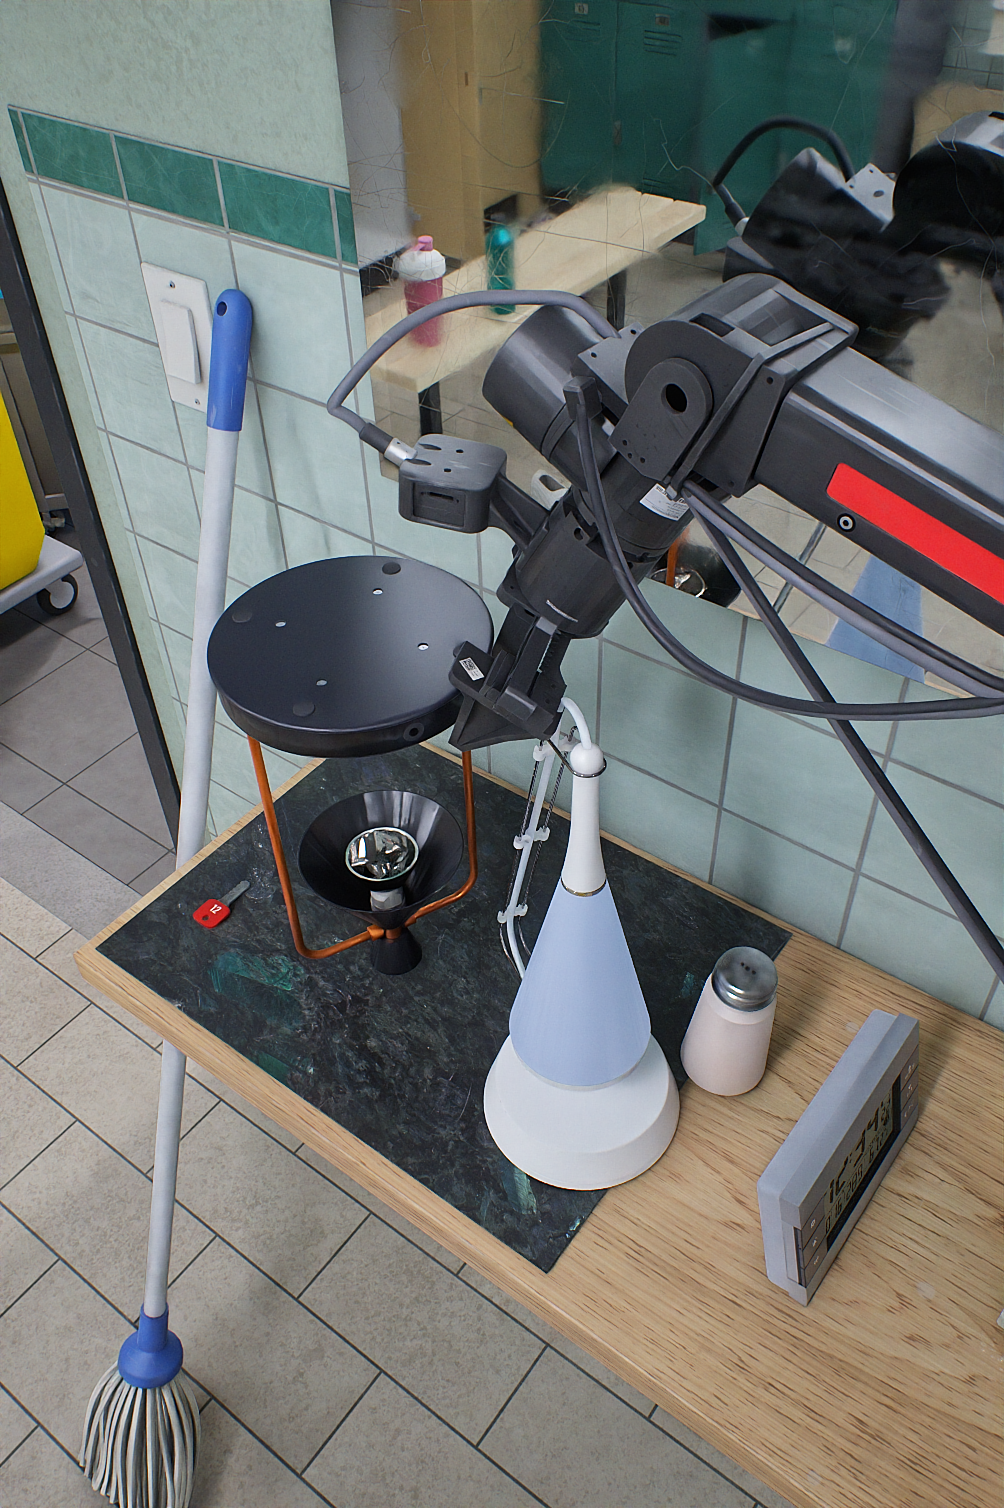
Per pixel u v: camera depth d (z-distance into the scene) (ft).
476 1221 2.474
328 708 2.152
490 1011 2.844
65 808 7.539
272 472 3.271
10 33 2.923
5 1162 5.807
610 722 3.006
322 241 2.678
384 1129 2.630
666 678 2.798
